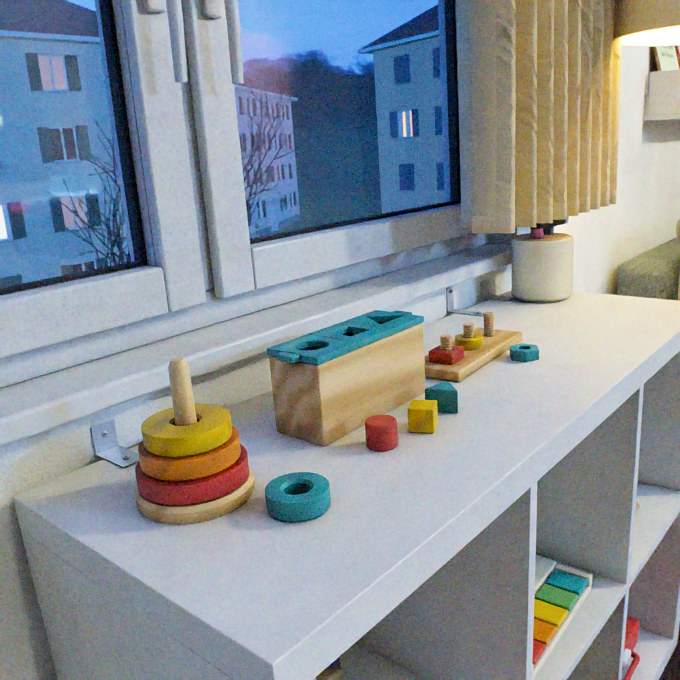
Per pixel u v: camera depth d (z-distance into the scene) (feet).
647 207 6.982
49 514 2.099
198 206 2.981
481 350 3.263
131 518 2.046
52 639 2.354
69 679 2.350
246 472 2.120
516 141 3.703
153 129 2.678
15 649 2.363
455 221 4.450
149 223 2.800
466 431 2.496
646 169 6.813
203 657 1.612
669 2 3.937
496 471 2.178
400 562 1.742
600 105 4.262
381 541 1.838
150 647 1.804
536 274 4.251
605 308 4.076
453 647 2.770
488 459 2.264
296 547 1.838
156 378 2.563
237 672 1.521
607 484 3.382
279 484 2.051
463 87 3.753
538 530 3.726
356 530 1.900
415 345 2.808
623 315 3.894
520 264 4.310
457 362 3.112
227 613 1.586
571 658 2.982
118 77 2.658
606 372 2.994
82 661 2.203
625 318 3.829
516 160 3.732
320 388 2.394
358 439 2.495
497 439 2.410
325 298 3.528
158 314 2.816
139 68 2.596
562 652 3.023
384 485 2.143
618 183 6.249
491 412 2.651
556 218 4.060
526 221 3.791
